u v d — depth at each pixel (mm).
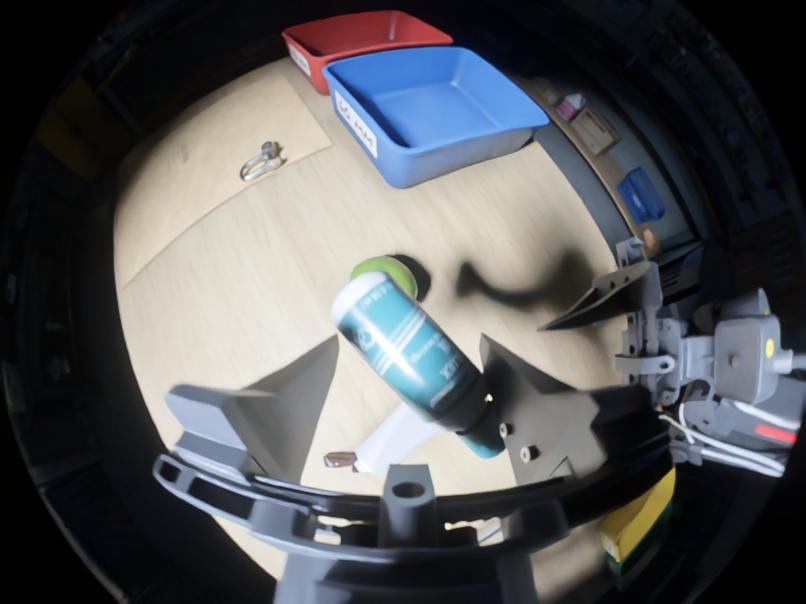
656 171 1111
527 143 360
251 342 253
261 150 285
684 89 441
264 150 263
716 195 636
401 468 51
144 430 824
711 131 448
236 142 281
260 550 203
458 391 101
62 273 609
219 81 1224
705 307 101
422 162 250
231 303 255
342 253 283
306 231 281
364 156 307
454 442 269
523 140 305
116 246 228
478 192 323
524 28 1137
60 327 541
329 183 294
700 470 1032
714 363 68
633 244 121
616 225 1504
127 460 734
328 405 256
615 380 317
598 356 316
